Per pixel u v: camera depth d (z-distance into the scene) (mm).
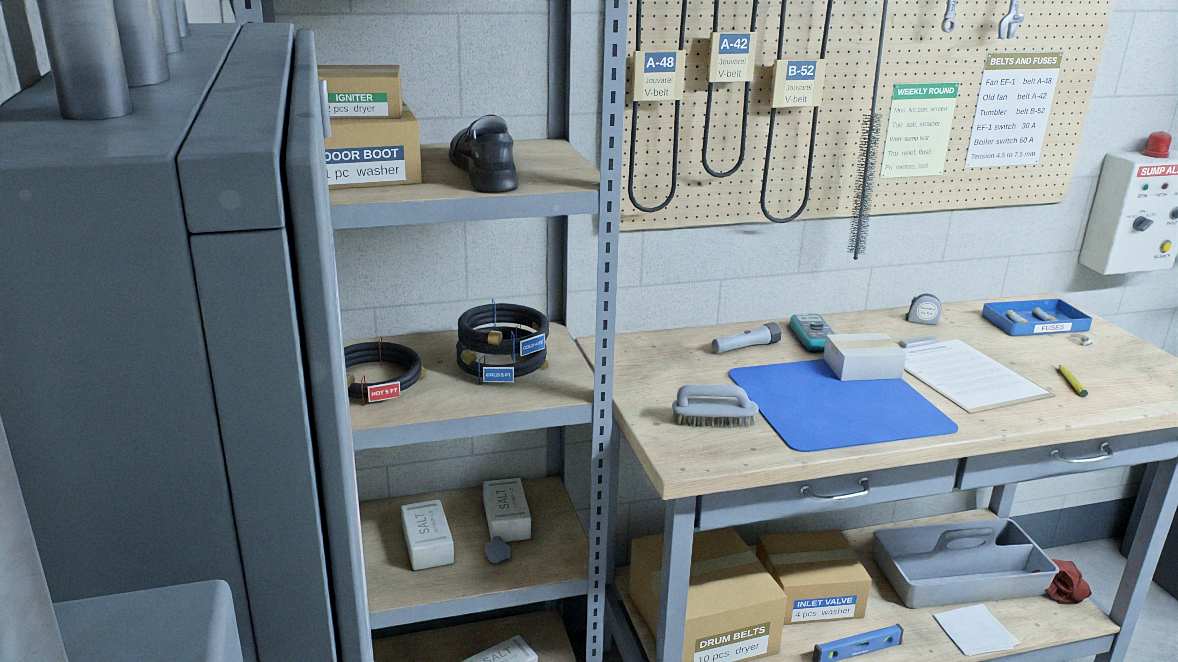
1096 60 2229
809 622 2258
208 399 375
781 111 2065
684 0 1859
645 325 2218
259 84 462
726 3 1931
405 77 1839
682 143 2033
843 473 1740
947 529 2500
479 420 1742
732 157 2079
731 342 2107
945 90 2150
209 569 406
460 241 2008
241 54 547
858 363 1983
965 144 2228
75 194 330
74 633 310
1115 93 2305
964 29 2102
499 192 1590
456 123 1902
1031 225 2403
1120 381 2038
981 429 1834
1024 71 2186
